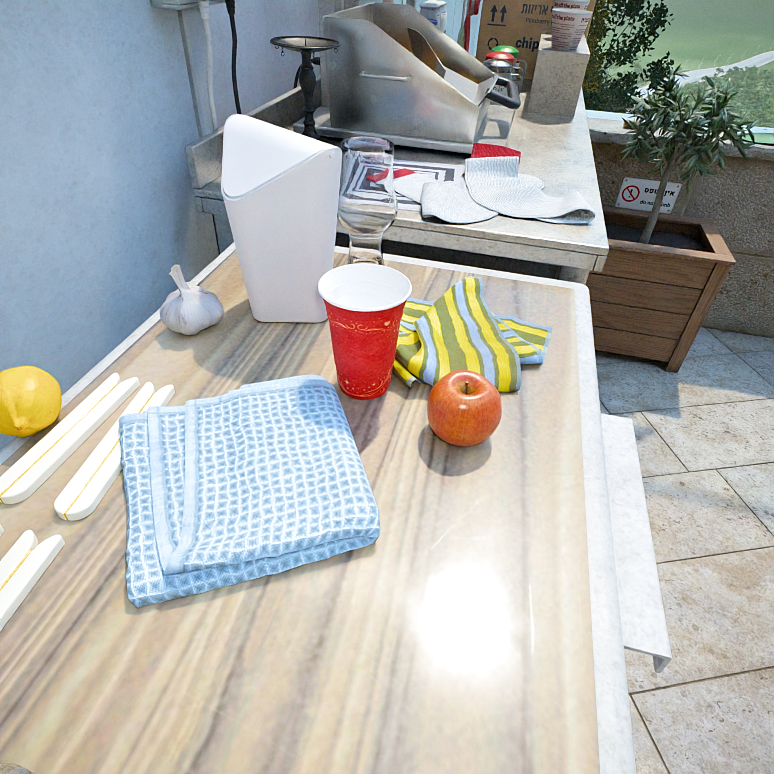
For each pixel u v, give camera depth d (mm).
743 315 2177
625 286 1837
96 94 655
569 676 324
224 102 931
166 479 406
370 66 931
